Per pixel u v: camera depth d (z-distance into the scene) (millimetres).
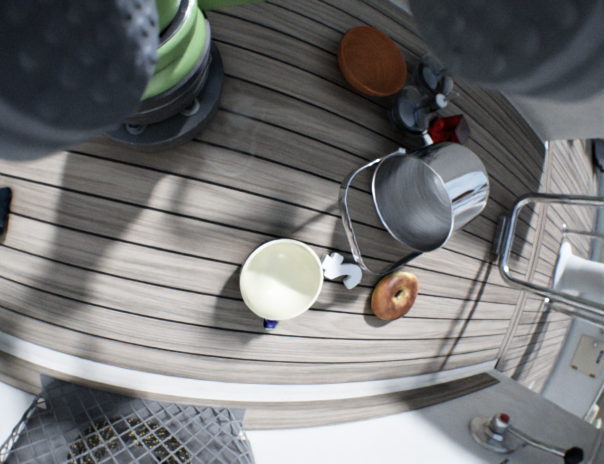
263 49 320
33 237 264
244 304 368
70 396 211
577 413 774
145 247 317
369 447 313
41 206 264
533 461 227
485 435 318
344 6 341
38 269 272
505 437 295
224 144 328
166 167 311
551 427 309
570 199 354
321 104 357
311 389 436
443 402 452
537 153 576
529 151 556
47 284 278
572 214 760
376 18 361
